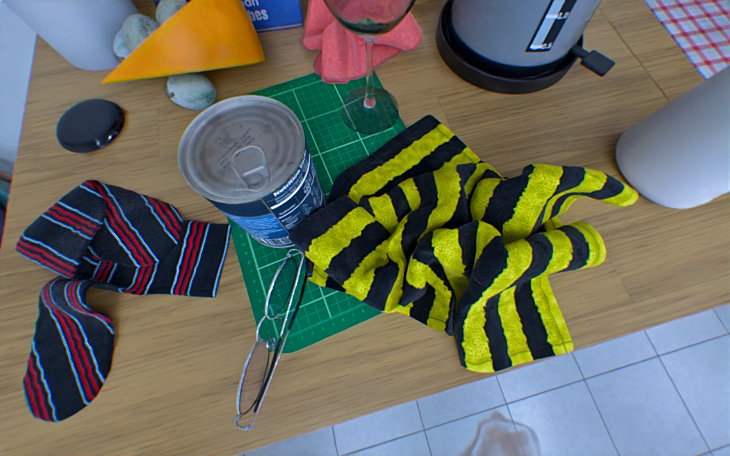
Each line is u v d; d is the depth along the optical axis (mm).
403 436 1005
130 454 242
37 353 264
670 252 300
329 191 321
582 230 260
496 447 994
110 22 350
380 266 261
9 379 260
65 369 260
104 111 346
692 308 282
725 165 247
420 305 277
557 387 1055
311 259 255
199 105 342
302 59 389
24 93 538
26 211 315
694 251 301
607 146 343
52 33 334
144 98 367
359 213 288
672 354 1093
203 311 280
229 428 248
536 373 1071
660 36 404
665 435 1006
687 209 316
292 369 263
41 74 380
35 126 352
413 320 278
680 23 409
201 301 283
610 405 1037
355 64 369
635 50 395
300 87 370
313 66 380
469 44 350
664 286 289
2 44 462
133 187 325
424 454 988
